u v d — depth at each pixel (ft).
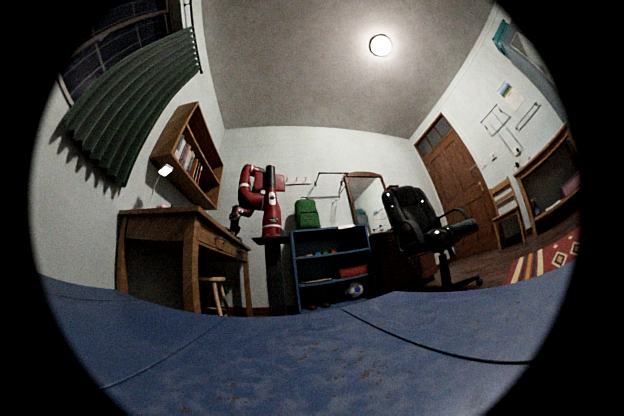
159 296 2.211
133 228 1.559
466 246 5.626
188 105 3.153
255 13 2.728
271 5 2.524
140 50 0.816
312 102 7.134
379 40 3.756
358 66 5.253
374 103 7.218
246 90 5.958
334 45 4.350
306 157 7.614
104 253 1.035
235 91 5.865
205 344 0.388
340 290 5.261
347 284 4.798
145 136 2.025
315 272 5.448
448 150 6.655
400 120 8.265
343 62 5.108
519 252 1.611
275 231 3.363
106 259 1.051
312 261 5.604
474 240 5.133
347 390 0.177
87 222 0.756
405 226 3.741
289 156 7.507
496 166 3.665
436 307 0.461
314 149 7.909
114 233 1.353
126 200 1.728
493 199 3.932
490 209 4.214
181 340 0.350
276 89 6.211
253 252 5.512
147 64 1.219
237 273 5.103
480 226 4.818
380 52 4.281
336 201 6.829
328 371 0.271
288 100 6.881
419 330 0.340
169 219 1.758
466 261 4.777
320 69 5.445
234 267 5.174
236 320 0.769
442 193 7.514
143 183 2.240
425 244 2.568
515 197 2.626
